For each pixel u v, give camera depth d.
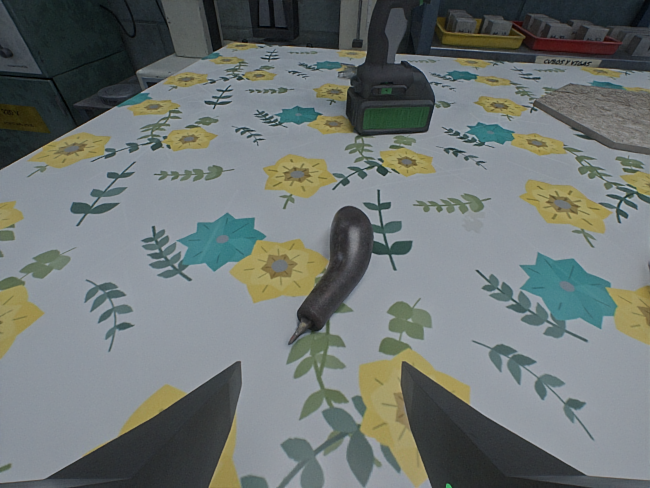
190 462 0.080
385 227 0.269
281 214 0.278
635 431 0.158
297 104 0.472
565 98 0.498
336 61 0.656
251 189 0.305
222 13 1.231
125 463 0.063
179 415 0.080
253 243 0.250
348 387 0.170
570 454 0.150
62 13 1.059
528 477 0.058
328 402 0.164
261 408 0.161
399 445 0.151
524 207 0.296
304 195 0.300
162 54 1.371
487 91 0.541
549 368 0.181
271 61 0.643
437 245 0.254
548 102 0.483
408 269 0.234
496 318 0.205
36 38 0.989
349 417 0.159
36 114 1.140
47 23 1.016
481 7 1.100
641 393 0.172
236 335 0.191
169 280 0.221
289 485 0.139
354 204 0.292
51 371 0.172
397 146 0.380
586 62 0.807
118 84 1.169
